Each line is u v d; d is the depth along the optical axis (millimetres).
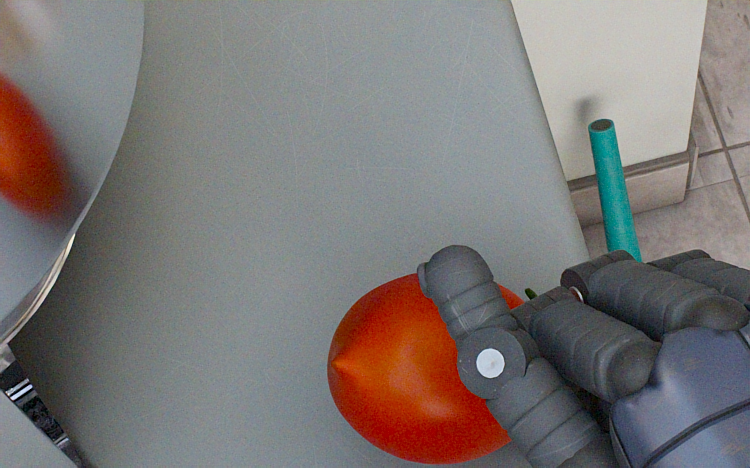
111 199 586
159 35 610
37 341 567
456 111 582
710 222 1545
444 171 573
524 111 578
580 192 1487
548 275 552
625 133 1424
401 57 593
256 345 556
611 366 388
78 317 569
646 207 1548
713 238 1538
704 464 371
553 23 1234
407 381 477
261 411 547
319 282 562
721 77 1604
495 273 555
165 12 614
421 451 488
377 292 498
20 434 470
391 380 477
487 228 562
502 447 531
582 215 1533
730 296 412
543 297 430
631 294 414
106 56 426
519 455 529
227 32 607
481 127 578
